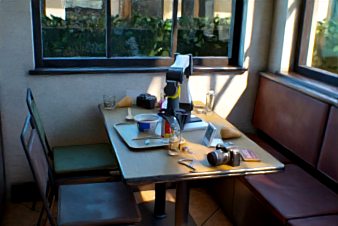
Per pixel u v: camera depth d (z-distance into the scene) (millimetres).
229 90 3020
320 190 2208
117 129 2208
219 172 1737
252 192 2282
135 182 1651
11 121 2691
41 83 2669
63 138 2810
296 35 2806
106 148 2626
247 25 2910
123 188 2092
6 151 2738
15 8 2503
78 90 2742
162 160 1829
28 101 2167
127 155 1873
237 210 2489
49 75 2667
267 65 3033
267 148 2793
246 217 2367
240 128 3134
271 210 2048
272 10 2925
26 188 2825
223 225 2633
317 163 2324
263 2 2891
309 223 1861
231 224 2648
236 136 2146
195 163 1808
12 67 2596
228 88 3013
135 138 2073
